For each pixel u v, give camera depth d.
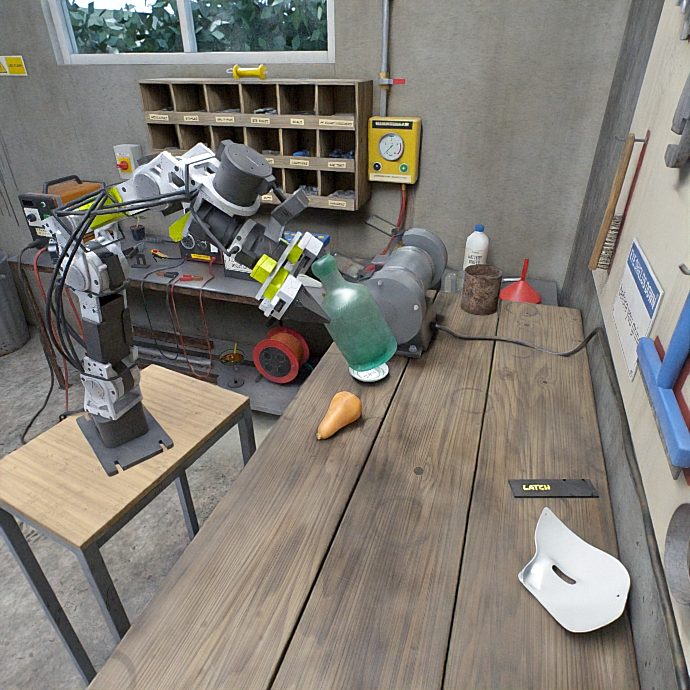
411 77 1.835
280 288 0.615
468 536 0.798
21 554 0.995
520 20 1.644
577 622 0.659
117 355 0.871
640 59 1.248
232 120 1.936
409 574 0.740
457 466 0.933
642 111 1.039
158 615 0.689
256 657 0.639
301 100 1.993
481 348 1.304
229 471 2.148
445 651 0.646
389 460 0.948
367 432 1.018
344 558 0.765
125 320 0.854
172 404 1.080
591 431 1.015
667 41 0.930
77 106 2.370
